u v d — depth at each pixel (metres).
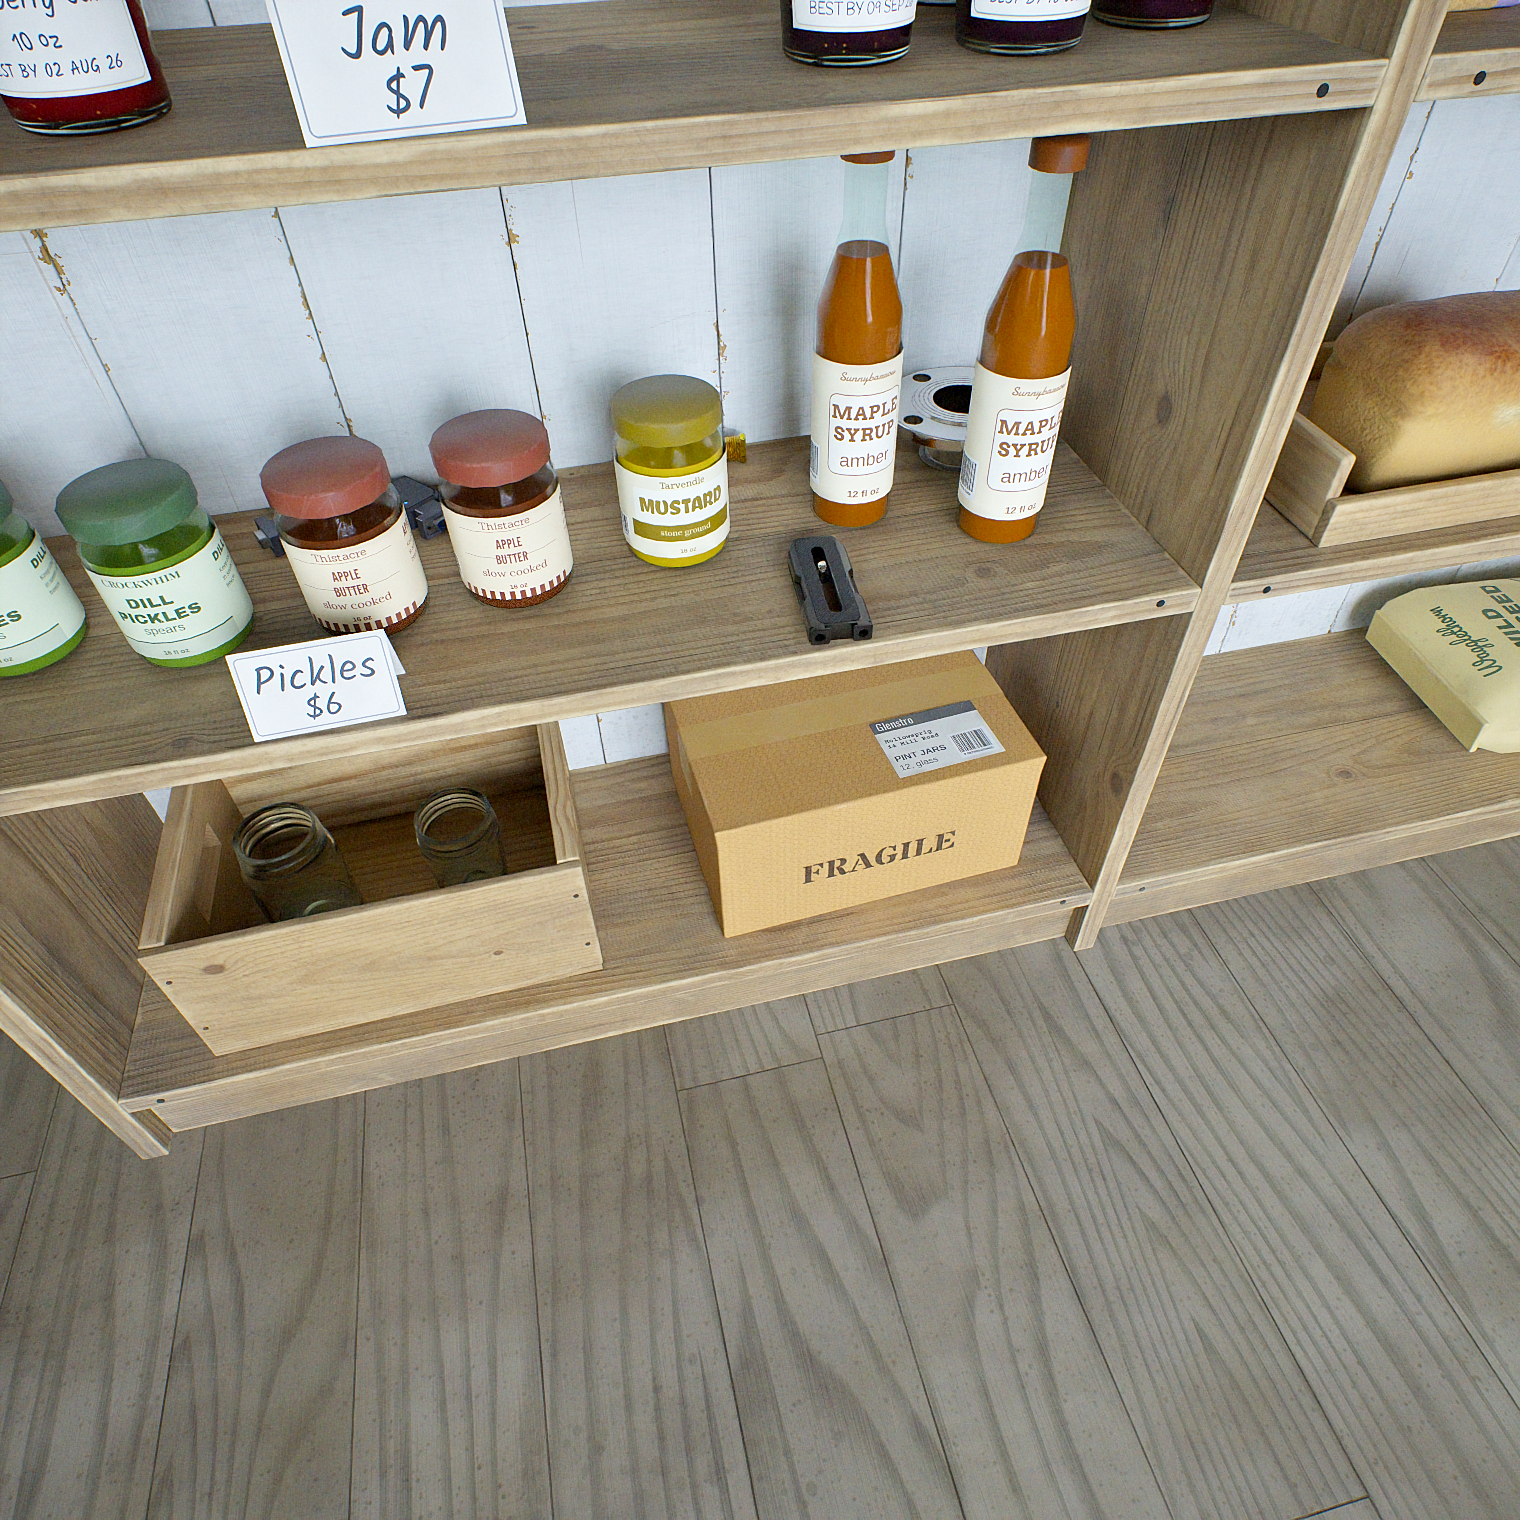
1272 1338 0.779
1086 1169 0.873
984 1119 0.906
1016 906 0.947
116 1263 0.833
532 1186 0.871
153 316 0.693
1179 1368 0.766
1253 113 0.488
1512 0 0.558
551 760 0.881
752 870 0.867
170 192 0.409
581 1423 0.748
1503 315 0.708
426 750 0.977
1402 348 0.703
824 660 0.670
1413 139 0.816
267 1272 0.826
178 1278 0.824
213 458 0.769
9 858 0.743
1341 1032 0.959
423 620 0.697
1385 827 1.006
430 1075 0.944
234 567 0.663
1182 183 0.651
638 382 0.692
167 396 0.731
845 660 0.674
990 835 0.932
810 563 0.714
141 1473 0.731
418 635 0.686
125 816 0.930
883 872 0.924
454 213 0.693
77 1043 0.786
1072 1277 0.812
